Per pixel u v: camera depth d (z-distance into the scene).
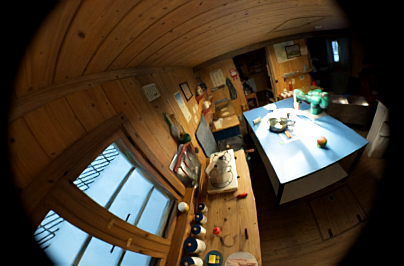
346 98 1.112
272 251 0.758
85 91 0.350
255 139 2.311
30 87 0.111
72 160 0.252
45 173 0.152
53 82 0.197
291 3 0.302
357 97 0.938
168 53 0.765
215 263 0.483
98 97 0.414
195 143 1.410
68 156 0.242
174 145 0.959
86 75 0.340
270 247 0.811
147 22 0.284
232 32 0.794
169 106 1.062
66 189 0.209
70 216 0.182
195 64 2.148
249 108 3.864
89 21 0.131
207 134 1.943
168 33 0.447
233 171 1.075
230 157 1.262
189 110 1.543
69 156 0.245
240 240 0.571
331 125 0.879
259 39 1.510
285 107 1.727
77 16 0.094
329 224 0.578
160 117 0.886
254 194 1.554
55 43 0.102
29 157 0.117
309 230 0.699
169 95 1.119
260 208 1.316
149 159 0.631
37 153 0.145
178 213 0.714
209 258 0.513
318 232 0.607
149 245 0.399
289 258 0.585
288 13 0.458
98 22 0.155
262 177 1.732
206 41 0.849
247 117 2.069
